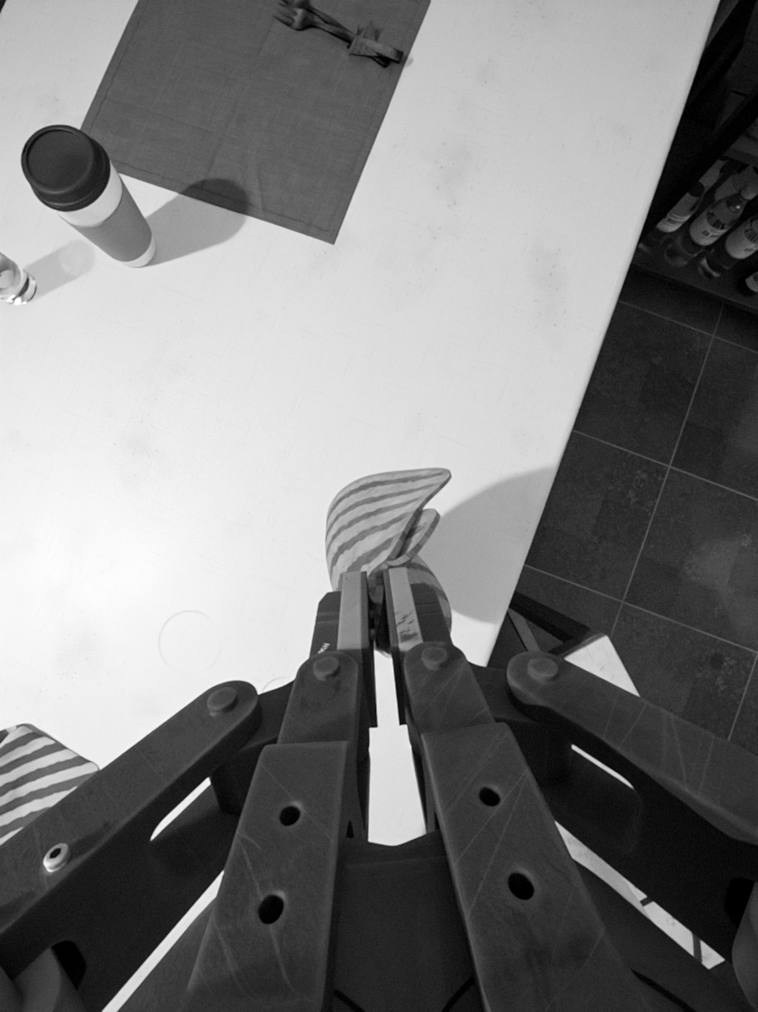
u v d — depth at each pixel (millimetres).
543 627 737
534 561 1130
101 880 52
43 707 397
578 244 412
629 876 61
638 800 69
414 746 81
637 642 1117
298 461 405
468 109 420
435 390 407
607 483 1138
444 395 406
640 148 416
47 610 401
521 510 400
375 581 120
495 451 403
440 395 406
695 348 1153
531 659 74
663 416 1145
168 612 400
